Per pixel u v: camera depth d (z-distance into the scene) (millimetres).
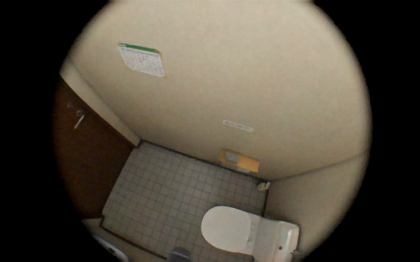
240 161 1185
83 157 1138
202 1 323
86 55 643
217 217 1240
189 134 1178
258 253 1020
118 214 1529
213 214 1250
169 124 1120
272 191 1611
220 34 390
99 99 1069
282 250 889
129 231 1459
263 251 962
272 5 285
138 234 1456
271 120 669
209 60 483
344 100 430
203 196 1702
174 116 962
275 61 409
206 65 506
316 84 424
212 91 619
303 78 424
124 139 1645
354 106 431
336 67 351
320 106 495
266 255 896
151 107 950
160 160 1862
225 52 437
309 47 337
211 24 371
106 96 1027
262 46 383
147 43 490
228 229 1198
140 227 1492
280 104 559
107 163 1488
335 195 747
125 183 1697
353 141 589
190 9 348
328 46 313
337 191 743
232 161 1168
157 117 1071
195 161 1887
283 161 1065
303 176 1144
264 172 1488
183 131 1160
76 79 815
